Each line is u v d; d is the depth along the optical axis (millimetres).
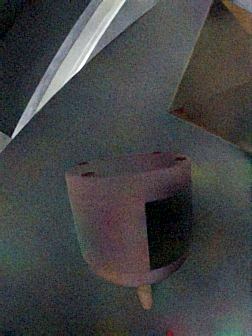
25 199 223
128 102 211
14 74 833
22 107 849
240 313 238
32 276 234
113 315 239
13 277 234
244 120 178
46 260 231
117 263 143
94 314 239
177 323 240
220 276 232
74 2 795
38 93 880
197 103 179
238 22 164
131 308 237
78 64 937
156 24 201
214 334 242
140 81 208
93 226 143
